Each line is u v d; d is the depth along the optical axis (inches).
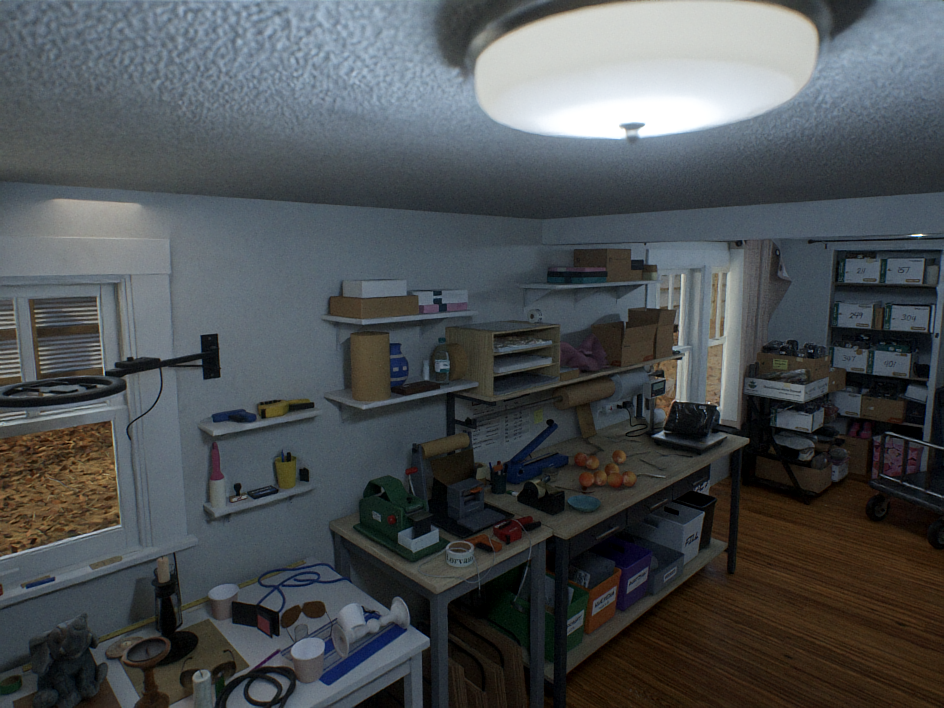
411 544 84.26
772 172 61.41
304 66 27.48
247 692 65.12
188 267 79.90
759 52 18.65
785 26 18.70
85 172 59.48
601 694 106.54
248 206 84.73
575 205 97.19
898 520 177.03
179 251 78.93
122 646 72.59
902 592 138.76
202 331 81.95
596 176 63.80
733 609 132.29
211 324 82.70
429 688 88.53
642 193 80.18
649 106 22.04
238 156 50.82
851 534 168.14
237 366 85.80
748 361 202.46
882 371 205.67
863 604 134.00
